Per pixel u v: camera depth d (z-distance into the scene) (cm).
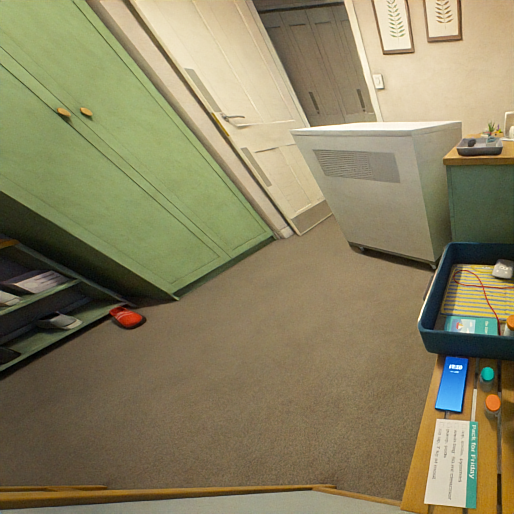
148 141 131.2
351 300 143.6
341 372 104.3
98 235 116.5
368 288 152.6
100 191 116.3
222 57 150.7
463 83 182.0
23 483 76.1
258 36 172.6
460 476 40.5
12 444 85.5
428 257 152.0
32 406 96.7
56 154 104.0
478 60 171.0
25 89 96.3
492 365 57.6
